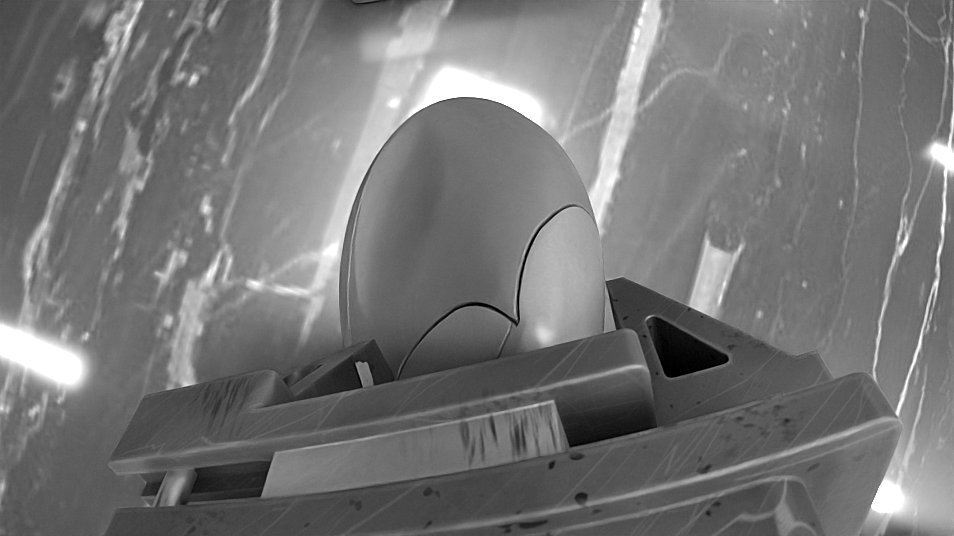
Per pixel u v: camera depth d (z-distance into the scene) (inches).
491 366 2.80
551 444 2.40
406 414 2.70
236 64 6.00
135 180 5.78
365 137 6.27
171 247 5.86
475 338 3.96
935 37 8.14
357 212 6.01
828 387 2.01
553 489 2.10
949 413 8.06
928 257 7.93
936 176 8.01
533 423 2.54
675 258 6.94
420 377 2.89
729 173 7.11
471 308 4.01
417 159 5.72
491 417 2.65
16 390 5.43
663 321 4.12
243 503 2.49
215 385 3.41
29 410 5.46
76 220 5.63
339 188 6.21
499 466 2.27
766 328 7.20
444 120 5.71
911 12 8.02
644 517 2.01
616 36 6.85
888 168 7.74
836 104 7.54
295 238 6.12
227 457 2.93
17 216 5.47
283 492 2.62
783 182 7.29
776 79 7.31
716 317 7.05
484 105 5.88
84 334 5.64
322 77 6.19
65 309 5.59
